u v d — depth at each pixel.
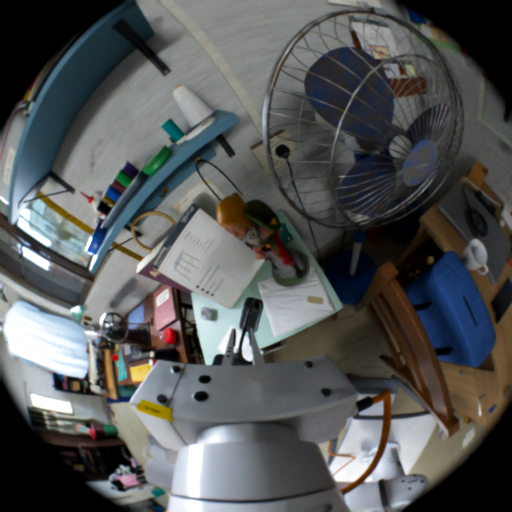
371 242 1.061
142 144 0.282
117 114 0.186
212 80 0.226
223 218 0.215
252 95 0.287
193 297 0.635
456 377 0.225
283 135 0.376
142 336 0.580
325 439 0.060
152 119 0.246
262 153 0.405
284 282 0.474
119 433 1.142
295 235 0.548
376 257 1.019
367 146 0.227
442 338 0.203
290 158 0.443
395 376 0.597
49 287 0.400
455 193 0.268
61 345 0.410
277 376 0.086
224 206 0.213
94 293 0.571
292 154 0.433
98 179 0.275
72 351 0.477
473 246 0.194
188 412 0.052
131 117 0.213
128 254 0.474
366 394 0.525
